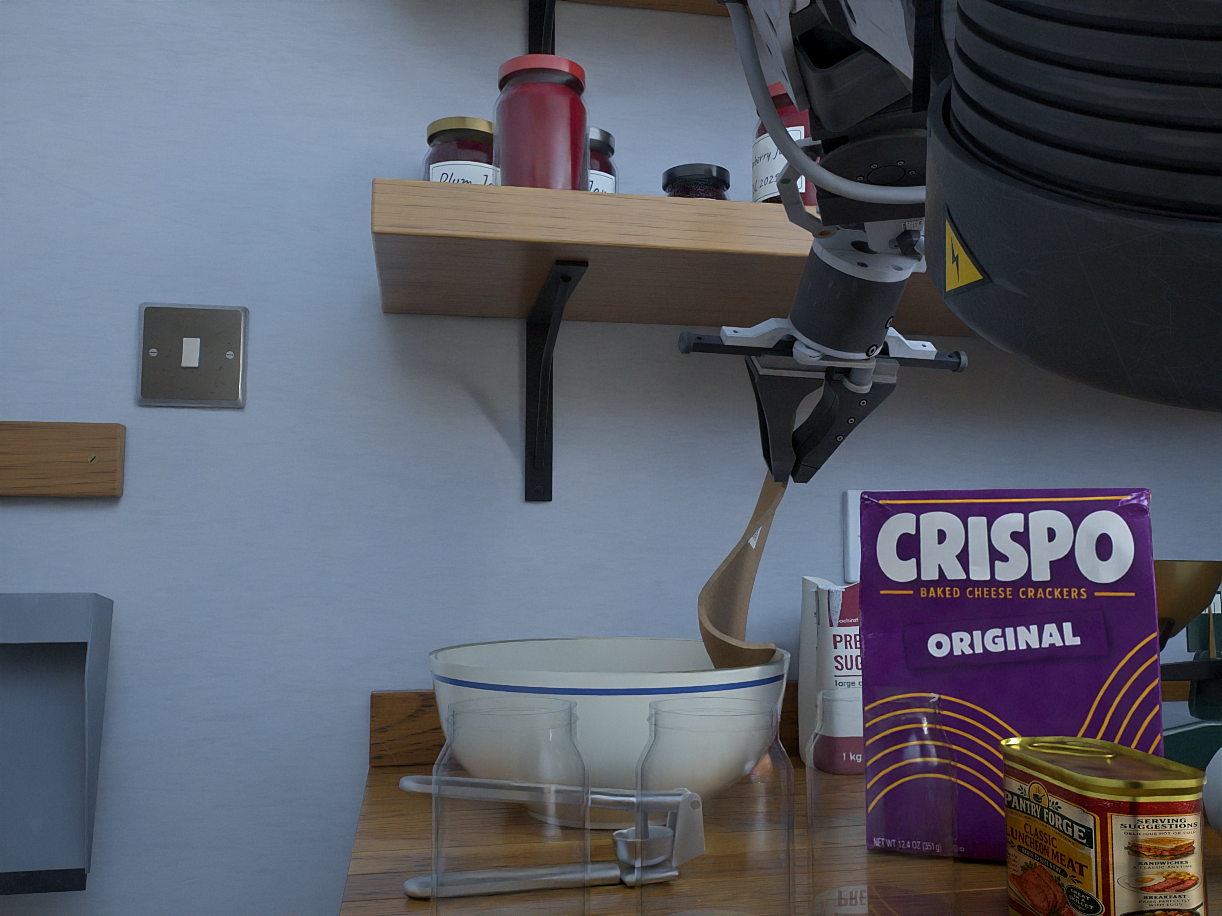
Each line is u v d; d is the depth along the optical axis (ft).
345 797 2.863
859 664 2.747
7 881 2.510
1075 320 0.543
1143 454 3.429
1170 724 2.681
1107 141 0.498
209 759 2.806
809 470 2.145
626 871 1.825
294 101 3.009
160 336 2.853
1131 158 0.500
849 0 0.916
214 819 2.795
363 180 3.026
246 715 2.834
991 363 3.354
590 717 2.011
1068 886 1.477
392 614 2.931
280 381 2.931
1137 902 1.397
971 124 0.581
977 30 0.562
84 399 2.829
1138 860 1.402
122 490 2.808
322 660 2.884
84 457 2.761
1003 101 0.543
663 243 2.354
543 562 3.024
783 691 2.287
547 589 3.019
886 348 2.037
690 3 3.194
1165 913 1.398
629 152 3.188
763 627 3.131
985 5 0.538
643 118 3.206
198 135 2.950
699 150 3.231
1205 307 0.498
